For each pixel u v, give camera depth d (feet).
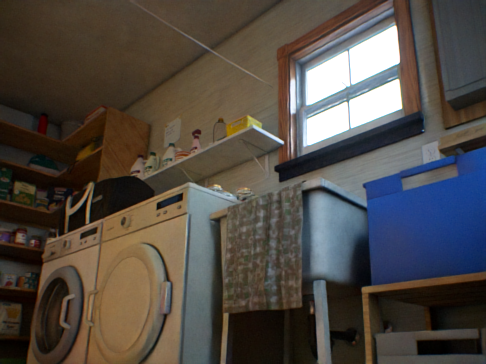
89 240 7.239
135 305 5.599
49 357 6.923
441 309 5.304
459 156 3.863
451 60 5.562
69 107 12.512
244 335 5.873
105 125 11.246
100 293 6.298
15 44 10.019
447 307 5.262
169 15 9.185
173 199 5.810
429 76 6.147
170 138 10.534
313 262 4.511
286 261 4.563
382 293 4.172
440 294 4.241
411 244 3.979
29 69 10.879
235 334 5.754
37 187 12.526
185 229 5.499
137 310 5.543
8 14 9.152
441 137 5.324
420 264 3.879
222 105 9.387
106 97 12.040
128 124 10.807
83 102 12.271
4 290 10.661
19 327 10.595
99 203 7.569
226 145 7.762
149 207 6.185
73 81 11.348
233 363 5.629
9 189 11.364
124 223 6.414
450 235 3.758
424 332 3.692
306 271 4.545
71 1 8.824
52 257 8.125
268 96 8.420
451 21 5.690
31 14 9.153
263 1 8.831
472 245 3.616
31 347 7.869
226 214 5.461
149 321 5.305
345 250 4.822
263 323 6.196
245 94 8.927
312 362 6.374
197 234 5.606
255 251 4.928
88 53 10.316
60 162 13.341
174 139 10.398
